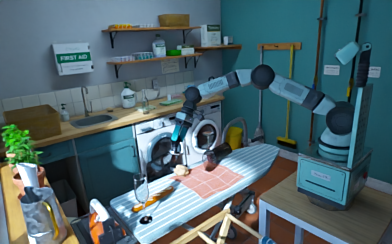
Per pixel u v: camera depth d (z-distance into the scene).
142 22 3.068
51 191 0.919
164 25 3.075
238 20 3.584
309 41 2.883
